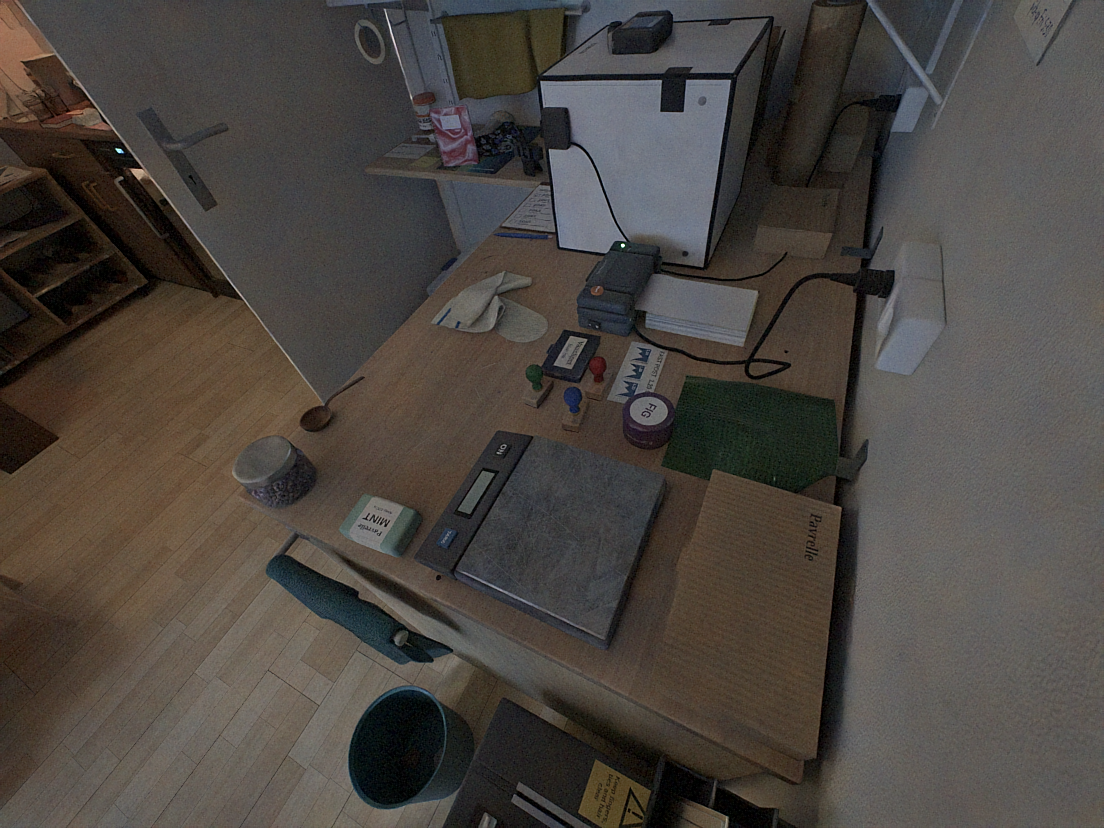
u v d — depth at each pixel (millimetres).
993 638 227
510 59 1353
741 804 398
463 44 1388
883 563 384
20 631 1459
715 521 481
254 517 1628
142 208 2240
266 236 1314
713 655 403
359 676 1248
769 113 1250
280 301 1402
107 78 943
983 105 463
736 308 716
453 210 1967
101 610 1471
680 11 1176
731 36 730
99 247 2576
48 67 2234
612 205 823
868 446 516
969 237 401
